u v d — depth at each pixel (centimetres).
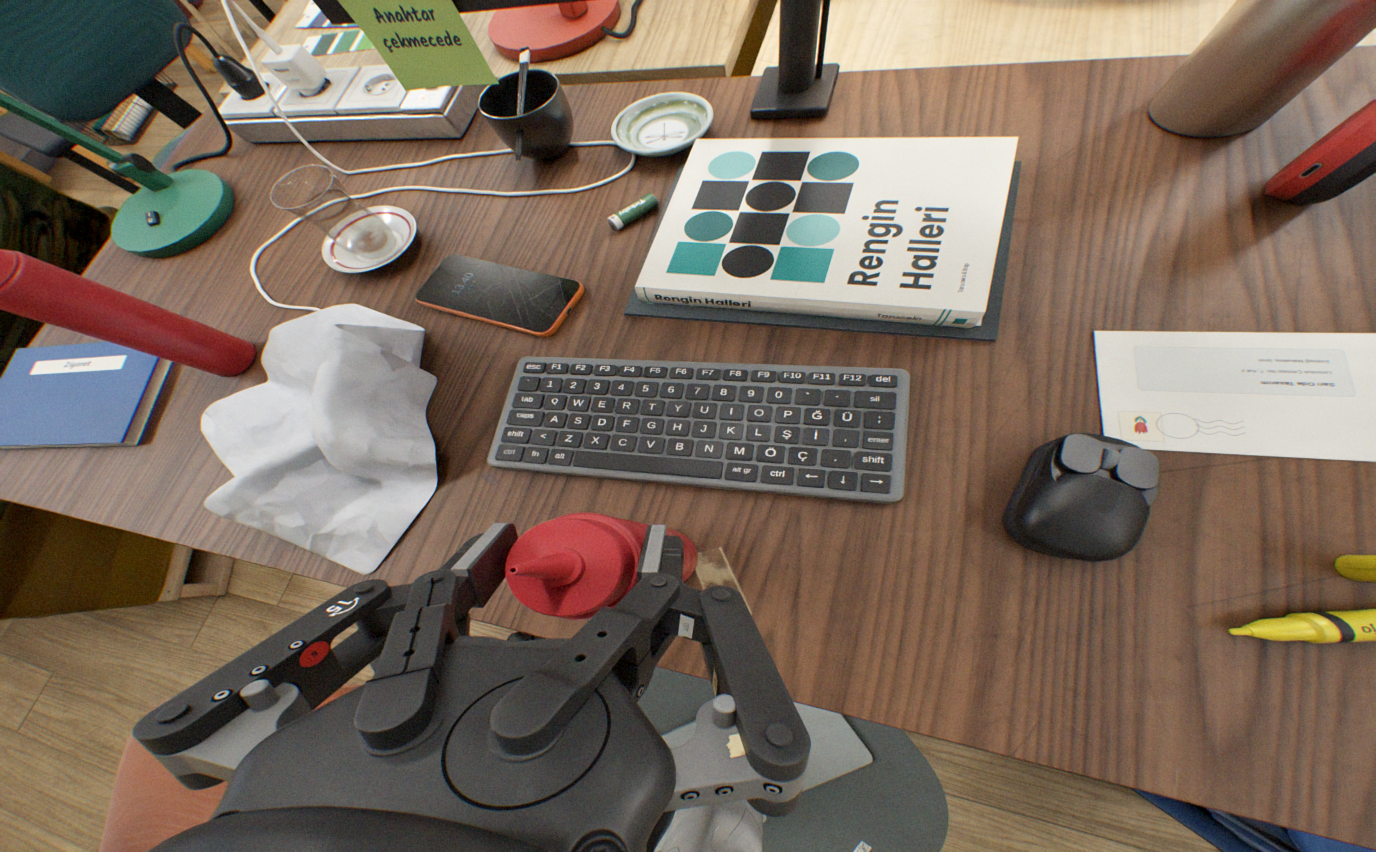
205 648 119.7
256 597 121.7
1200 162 35.3
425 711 9.4
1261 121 34.5
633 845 7.6
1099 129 37.7
